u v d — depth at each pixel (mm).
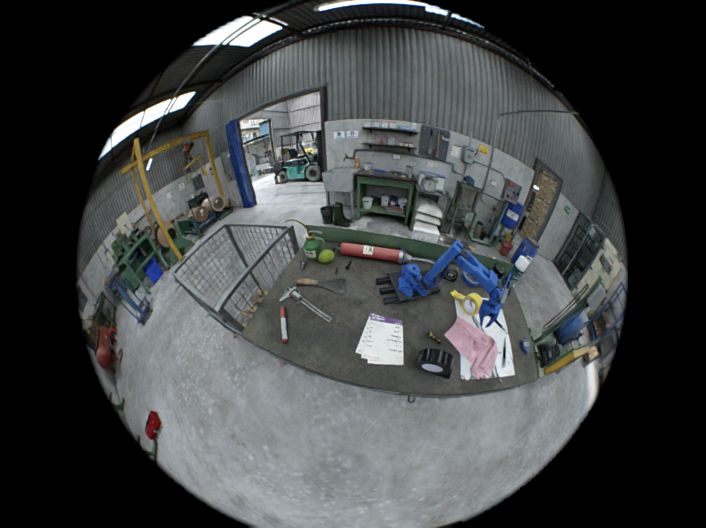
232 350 1096
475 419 605
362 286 598
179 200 3247
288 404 839
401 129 1759
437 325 466
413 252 718
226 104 1594
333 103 1795
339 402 883
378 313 513
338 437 676
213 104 1466
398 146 1985
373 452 577
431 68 826
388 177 2114
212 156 2592
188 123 1678
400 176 2110
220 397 740
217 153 2746
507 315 449
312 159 4718
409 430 683
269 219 2994
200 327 1200
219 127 2110
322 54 895
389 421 759
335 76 1328
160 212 2526
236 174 2945
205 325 1232
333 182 2392
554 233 1613
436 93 1206
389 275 602
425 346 419
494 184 1881
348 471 454
